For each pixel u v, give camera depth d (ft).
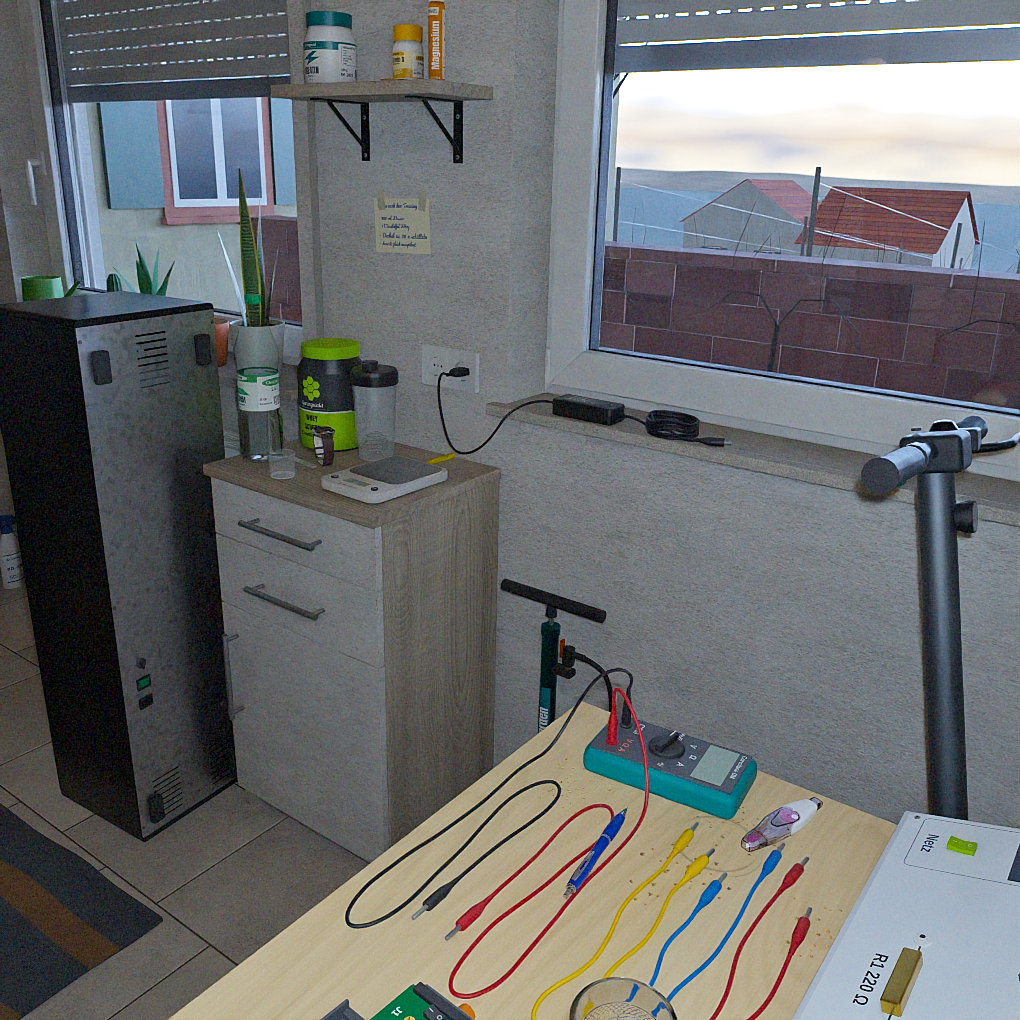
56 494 5.987
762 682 5.519
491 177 5.716
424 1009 2.115
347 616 5.711
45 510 6.109
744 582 5.418
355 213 6.443
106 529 5.863
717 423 5.726
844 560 5.029
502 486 6.303
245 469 6.045
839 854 2.865
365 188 6.331
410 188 6.105
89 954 5.663
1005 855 2.610
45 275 9.602
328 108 6.340
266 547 6.013
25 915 5.963
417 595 5.804
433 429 6.537
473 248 5.933
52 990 5.410
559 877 2.743
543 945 2.501
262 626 6.268
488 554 6.332
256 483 5.836
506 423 6.143
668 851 2.860
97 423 5.658
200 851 6.602
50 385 5.692
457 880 2.692
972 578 4.661
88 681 6.417
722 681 5.680
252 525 5.848
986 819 4.935
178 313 5.992
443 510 5.826
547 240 6.067
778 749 5.573
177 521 6.323
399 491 5.581
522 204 5.772
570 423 5.725
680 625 5.754
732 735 5.738
